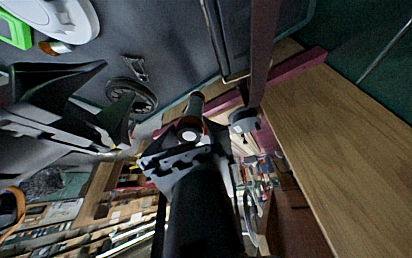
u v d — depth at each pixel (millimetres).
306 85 214
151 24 180
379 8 121
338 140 158
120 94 293
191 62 243
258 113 329
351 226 124
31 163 108
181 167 96
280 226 316
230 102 289
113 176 2820
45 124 88
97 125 158
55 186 2757
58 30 144
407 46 113
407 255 102
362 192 129
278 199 671
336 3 160
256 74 88
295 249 212
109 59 217
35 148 105
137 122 397
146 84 276
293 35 279
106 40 190
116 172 2823
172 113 438
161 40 201
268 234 176
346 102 171
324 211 138
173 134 155
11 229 114
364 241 116
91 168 3388
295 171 170
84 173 3642
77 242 3247
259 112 325
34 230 2814
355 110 162
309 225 297
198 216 64
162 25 183
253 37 64
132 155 2826
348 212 129
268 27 61
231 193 129
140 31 186
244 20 89
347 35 162
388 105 147
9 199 124
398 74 127
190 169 95
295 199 608
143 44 202
